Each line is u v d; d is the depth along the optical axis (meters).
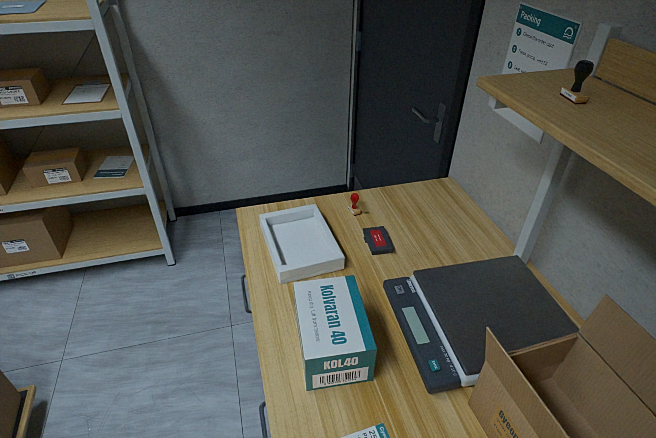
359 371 0.841
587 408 0.796
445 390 0.838
